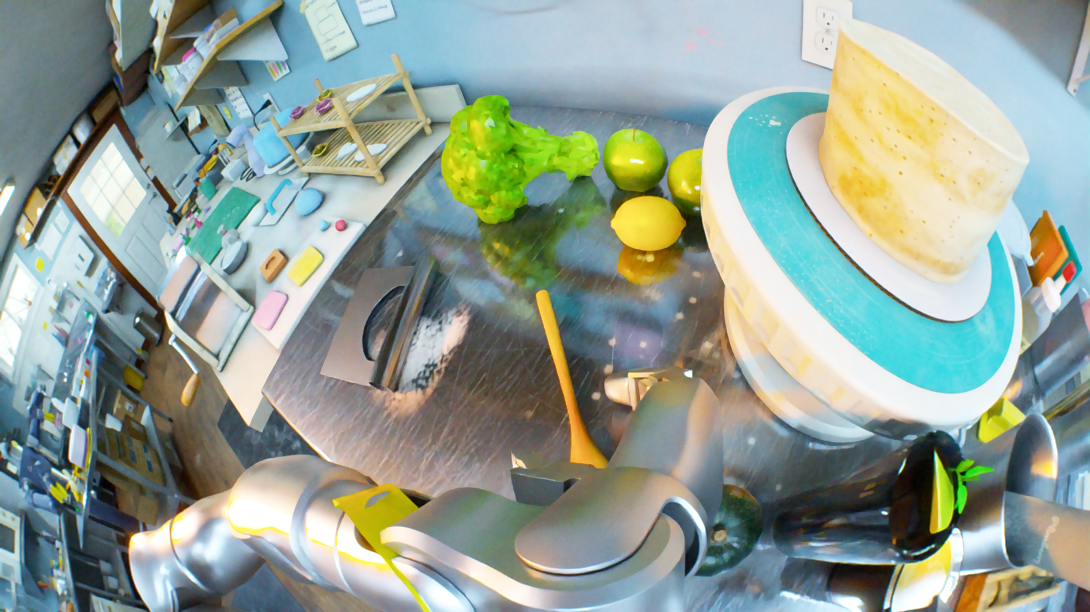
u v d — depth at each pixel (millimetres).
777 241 177
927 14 153
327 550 101
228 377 484
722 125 241
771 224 183
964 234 98
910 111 93
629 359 333
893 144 114
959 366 104
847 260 160
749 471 253
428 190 534
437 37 577
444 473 304
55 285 814
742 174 208
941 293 126
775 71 389
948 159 85
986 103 75
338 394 371
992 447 87
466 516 106
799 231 177
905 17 185
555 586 70
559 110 589
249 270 640
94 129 927
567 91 591
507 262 423
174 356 1971
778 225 182
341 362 388
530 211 461
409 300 387
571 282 391
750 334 291
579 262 403
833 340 142
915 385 113
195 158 1760
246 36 569
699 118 522
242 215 795
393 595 84
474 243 451
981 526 59
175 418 1592
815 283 158
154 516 831
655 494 104
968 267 116
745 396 289
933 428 103
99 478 1017
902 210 128
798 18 301
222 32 478
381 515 110
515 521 107
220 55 525
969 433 171
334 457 328
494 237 449
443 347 378
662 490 107
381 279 445
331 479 137
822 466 233
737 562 184
